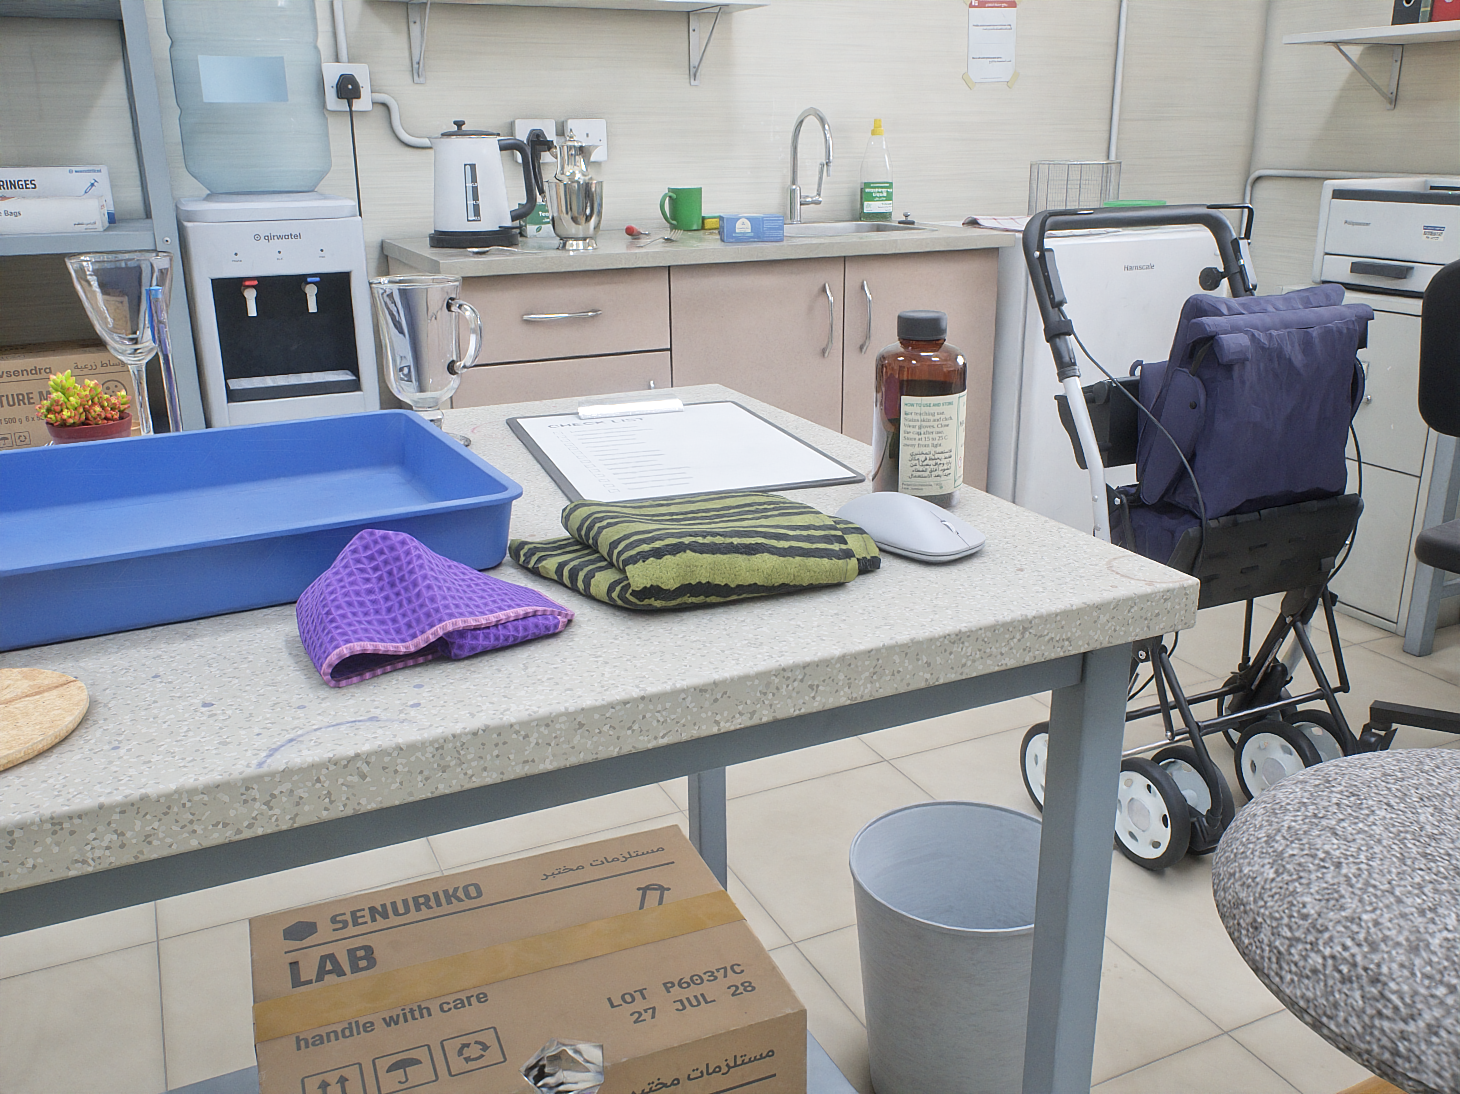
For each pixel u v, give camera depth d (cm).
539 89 280.0
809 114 293.1
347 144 266.0
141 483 91.5
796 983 167.4
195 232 224.9
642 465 100.5
